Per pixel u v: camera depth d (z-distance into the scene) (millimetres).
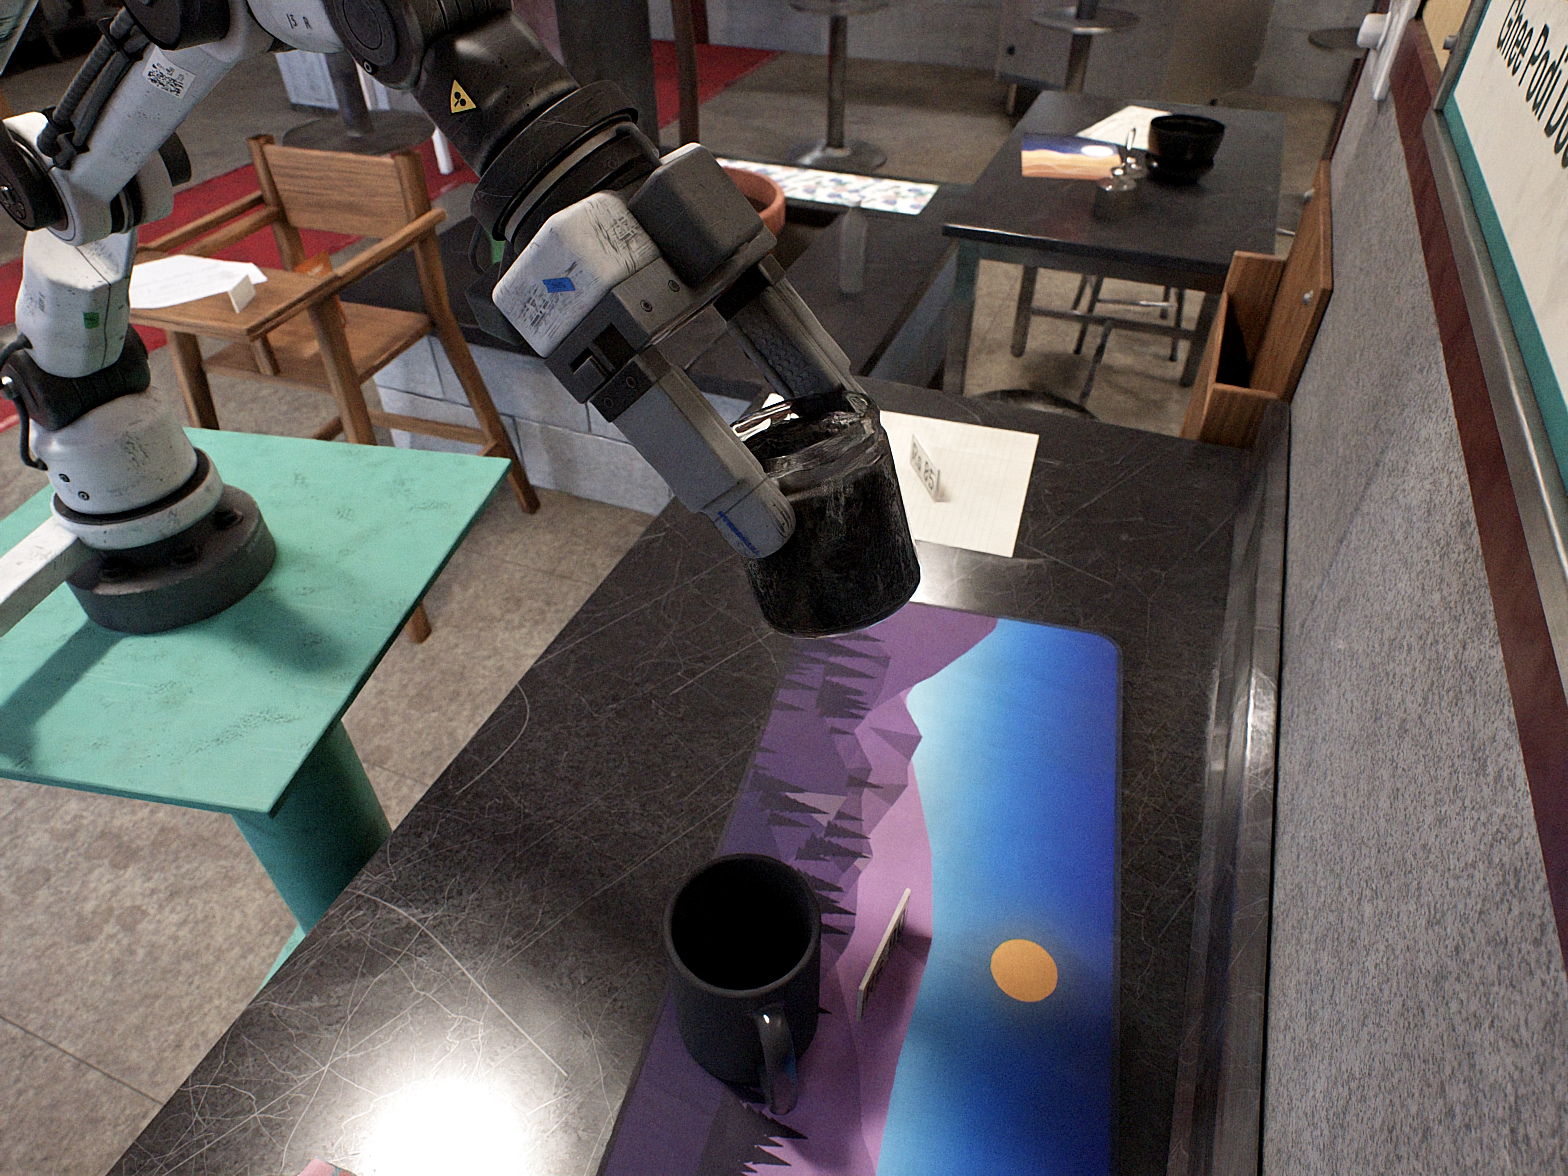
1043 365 2981
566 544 2345
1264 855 580
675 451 346
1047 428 1047
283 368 1877
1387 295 685
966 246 1941
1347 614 571
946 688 761
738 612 833
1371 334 703
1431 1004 333
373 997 582
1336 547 641
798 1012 511
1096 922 611
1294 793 584
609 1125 527
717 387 2064
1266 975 541
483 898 631
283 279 1687
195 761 720
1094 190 2030
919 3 5496
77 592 807
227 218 1926
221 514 856
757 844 656
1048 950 597
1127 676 773
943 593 849
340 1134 525
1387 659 477
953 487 967
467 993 583
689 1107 531
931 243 2560
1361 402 678
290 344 1951
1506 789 320
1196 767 705
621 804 685
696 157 337
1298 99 5067
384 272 2454
